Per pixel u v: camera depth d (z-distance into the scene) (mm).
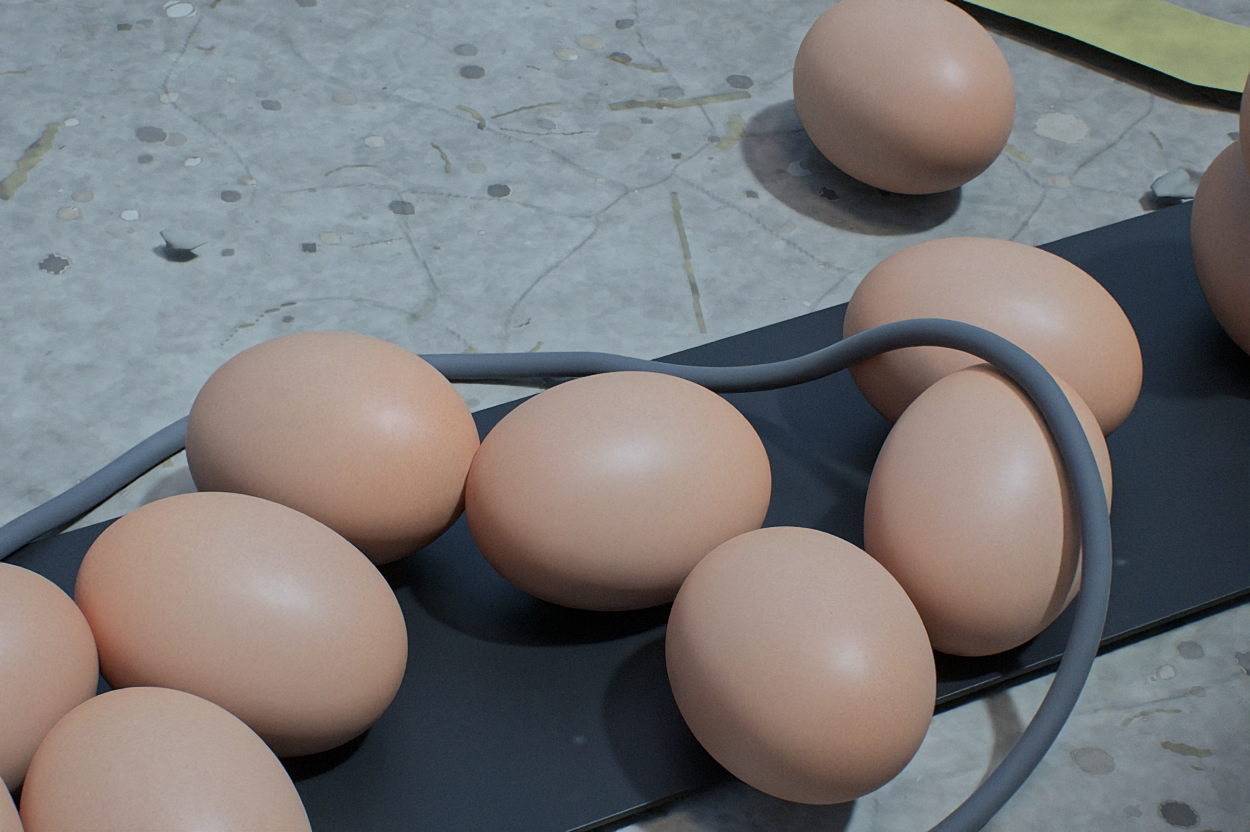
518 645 556
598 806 525
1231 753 550
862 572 513
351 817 521
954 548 537
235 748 478
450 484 549
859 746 499
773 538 521
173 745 474
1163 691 562
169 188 672
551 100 705
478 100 704
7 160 678
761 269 658
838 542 521
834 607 504
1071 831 534
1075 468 538
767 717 500
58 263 649
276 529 516
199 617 507
